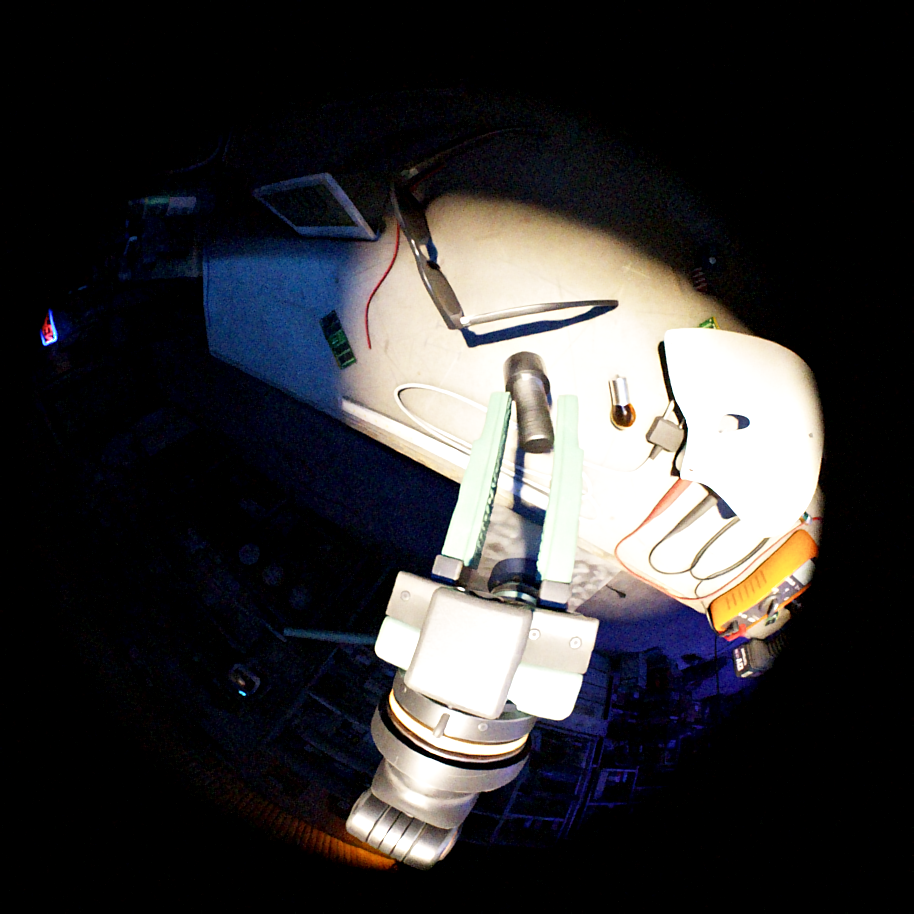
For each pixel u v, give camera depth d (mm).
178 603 1679
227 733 1081
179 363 2322
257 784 846
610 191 95
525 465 265
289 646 1829
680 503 195
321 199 139
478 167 124
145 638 1299
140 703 739
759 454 107
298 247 229
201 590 1877
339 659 1601
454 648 65
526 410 136
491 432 131
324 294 255
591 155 81
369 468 1624
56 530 1003
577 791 926
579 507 98
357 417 336
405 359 261
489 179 129
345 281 236
